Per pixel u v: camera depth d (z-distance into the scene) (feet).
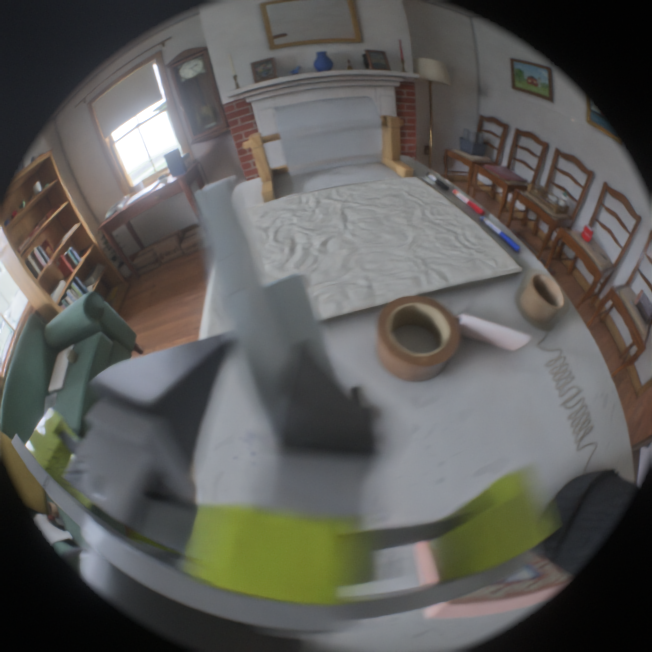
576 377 0.821
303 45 2.594
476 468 0.747
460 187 7.084
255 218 1.889
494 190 6.195
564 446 0.657
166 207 6.259
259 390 0.266
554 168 3.208
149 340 4.701
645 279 1.374
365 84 3.573
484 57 2.490
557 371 0.871
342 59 3.060
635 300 1.615
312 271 1.381
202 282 5.517
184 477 0.180
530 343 1.003
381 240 1.476
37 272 2.372
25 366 1.948
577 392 0.770
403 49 2.696
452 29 1.897
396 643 0.279
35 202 1.843
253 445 0.939
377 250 1.421
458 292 1.257
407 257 1.357
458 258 1.312
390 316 1.029
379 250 1.419
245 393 1.084
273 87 3.291
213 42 1.889
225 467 0.887
